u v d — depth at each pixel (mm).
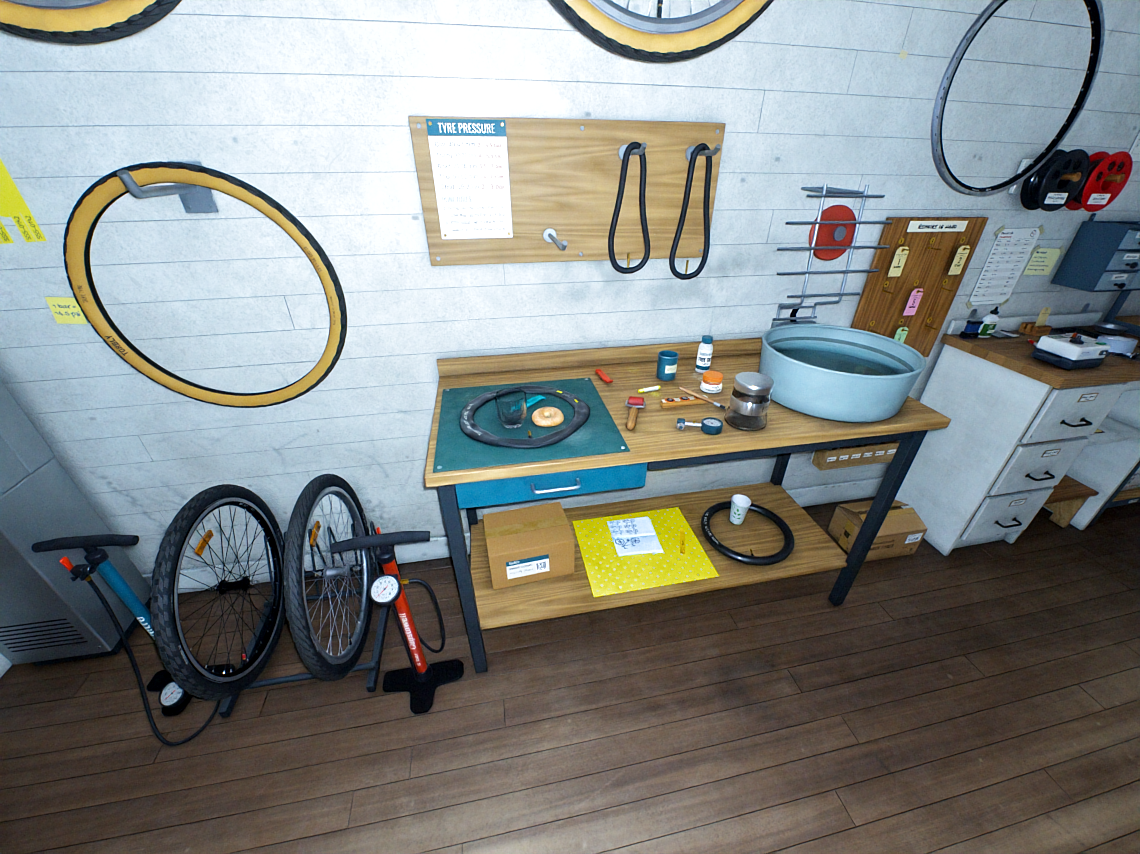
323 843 1144
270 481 1645
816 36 1256
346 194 1236
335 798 1229
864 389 1203
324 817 1191
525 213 1333
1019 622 1714
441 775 1280
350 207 1253
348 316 1403
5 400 1275
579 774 1285
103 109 1046
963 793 1240
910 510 1983
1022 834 1158
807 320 1577
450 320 1472
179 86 1053
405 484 1768
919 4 1261
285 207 1223
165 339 1332
